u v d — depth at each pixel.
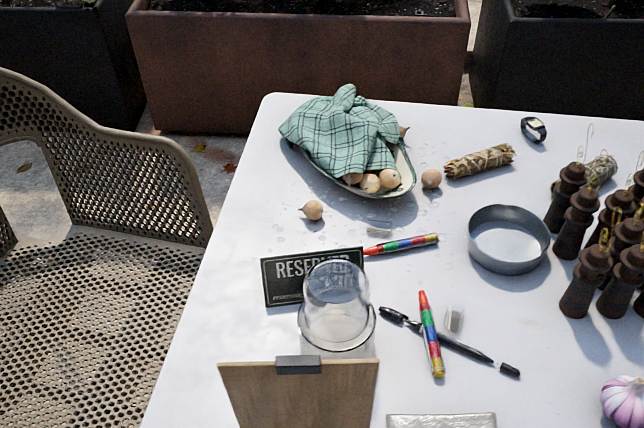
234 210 0.835
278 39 1.810
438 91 1.894
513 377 0.655
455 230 0.802
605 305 0.697
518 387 0.647
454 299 0.726
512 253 0.768
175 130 2.094
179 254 1.164
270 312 0.719
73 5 1.920
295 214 0.827
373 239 0.794
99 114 2.086
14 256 1.169
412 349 0.681
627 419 0.583
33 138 1.130
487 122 0.956
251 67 1.887
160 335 1.050
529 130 0.941
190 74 1.924
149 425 0.626
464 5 1.783
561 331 0.693
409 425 0.608
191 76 1.930
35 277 1.135
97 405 0.956
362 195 0.827
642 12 1.823
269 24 1.777
